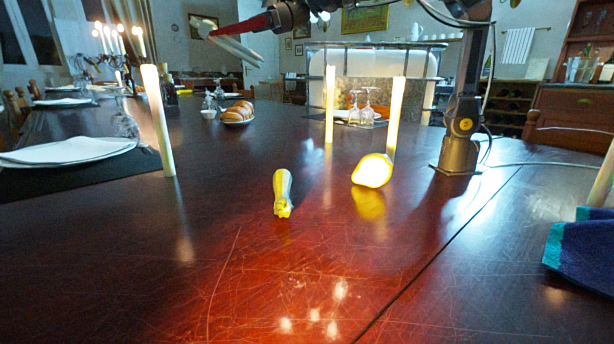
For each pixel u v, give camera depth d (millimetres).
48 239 364
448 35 3060
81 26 4676
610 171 451
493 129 3029
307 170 635
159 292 280
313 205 468
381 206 469
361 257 338
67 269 311
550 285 299
